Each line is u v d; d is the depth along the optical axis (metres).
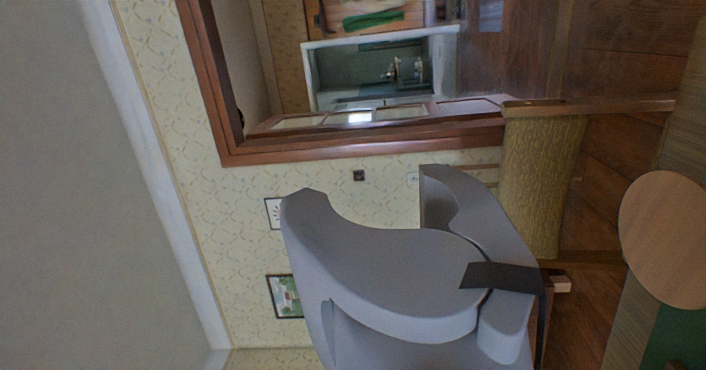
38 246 1.604
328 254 0.122
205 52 2.015
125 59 2.066
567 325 2.093
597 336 1.783
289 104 4.921
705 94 0.315
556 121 0.755
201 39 1.986
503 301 0.095
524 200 0.884
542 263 0.937
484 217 0.130
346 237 0.129
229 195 2.413
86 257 1.850
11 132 1.522
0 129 1.479
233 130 2.233
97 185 1.950
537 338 0.112
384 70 8.520
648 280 0.315
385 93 7.163
